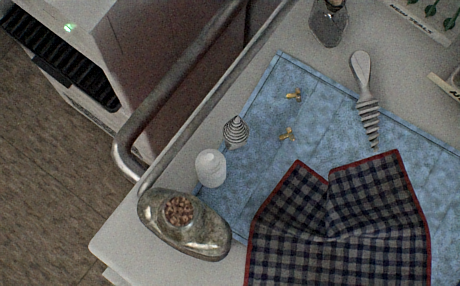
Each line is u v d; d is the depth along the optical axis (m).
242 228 0.728
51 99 1.749
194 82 1.363
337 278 0.717
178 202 0.537
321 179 0.738
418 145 0.748
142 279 0.720
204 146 0.749
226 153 0.744
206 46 0.841
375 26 0.780
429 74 0.750
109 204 1.697
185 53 0.836
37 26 1.204
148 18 0.912
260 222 0.714
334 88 0.760
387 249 0.724
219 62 1.440
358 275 0.718
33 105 1.745
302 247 0.723
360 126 0.752
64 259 1.669
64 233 1.681
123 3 0.808
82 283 1.658
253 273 0.721
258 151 0.744
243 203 0.733
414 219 0.728
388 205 0.732
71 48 1.170
